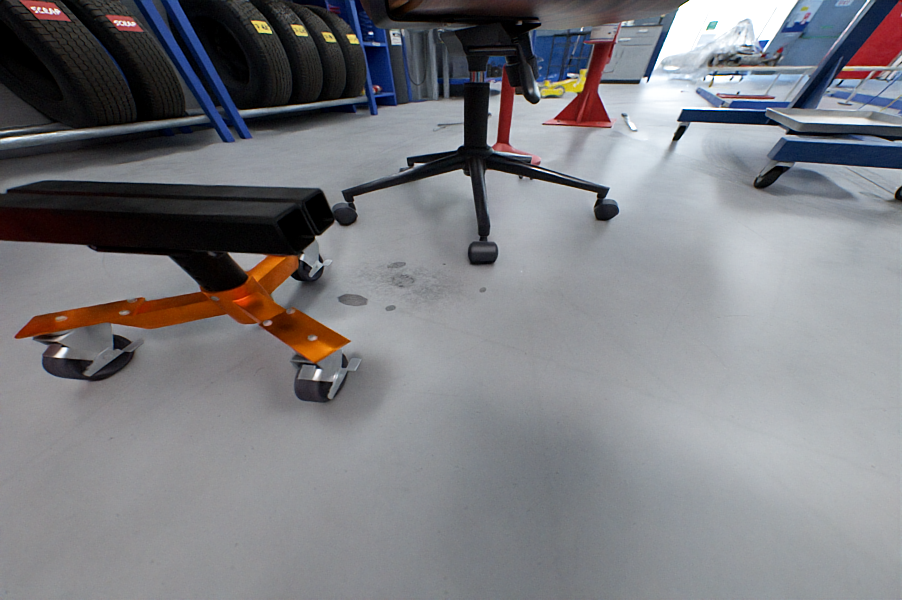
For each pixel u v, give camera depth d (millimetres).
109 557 231
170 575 223
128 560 230
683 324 434
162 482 273
